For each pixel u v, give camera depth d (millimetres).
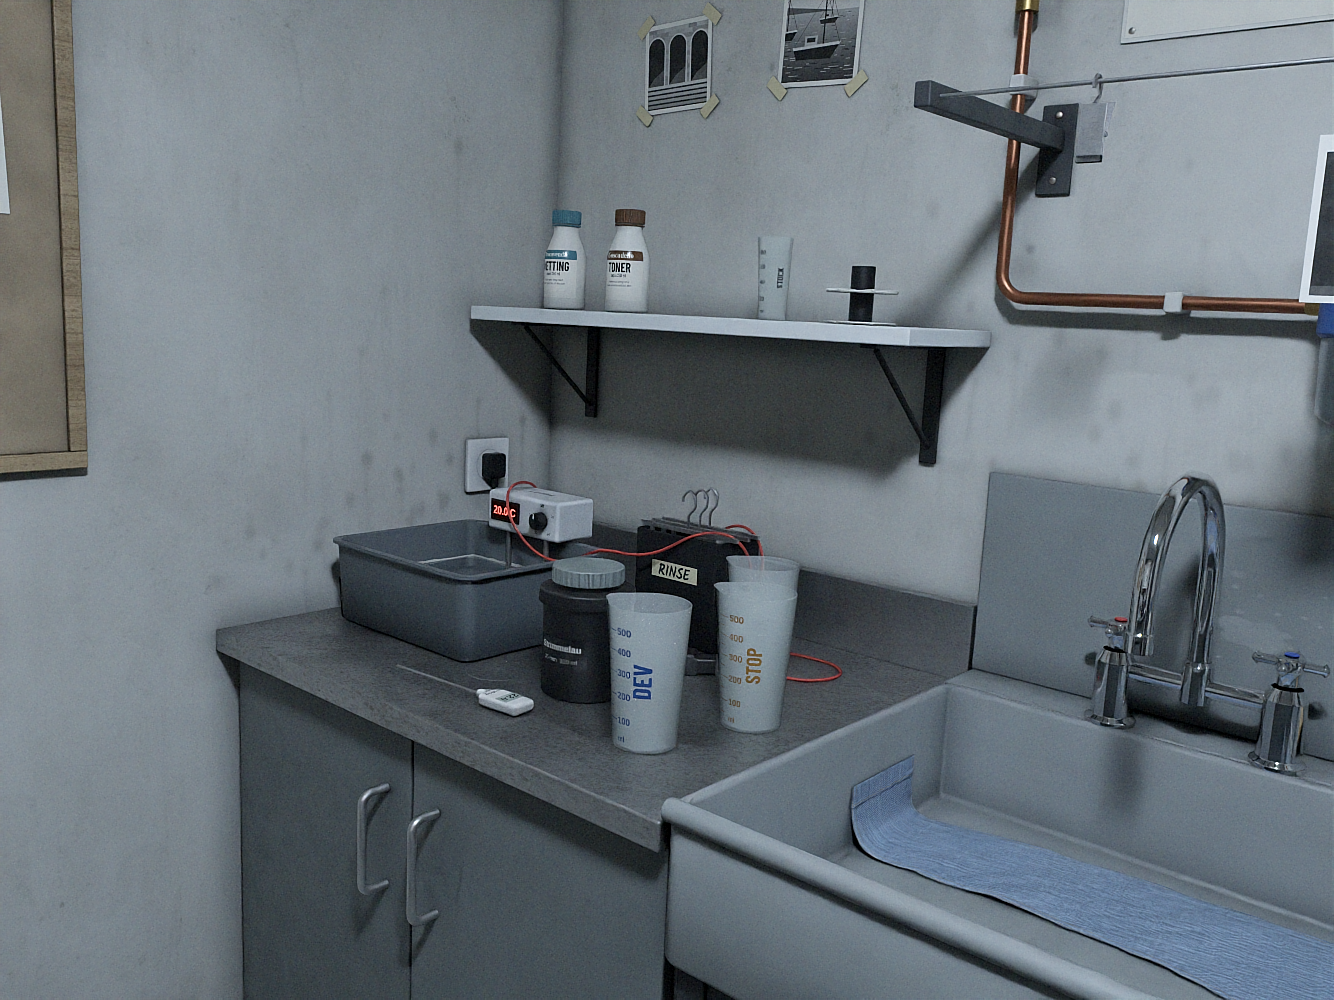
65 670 1390
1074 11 1296
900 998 860
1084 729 1262
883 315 1494
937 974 837
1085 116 1001
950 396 1441
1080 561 1335
